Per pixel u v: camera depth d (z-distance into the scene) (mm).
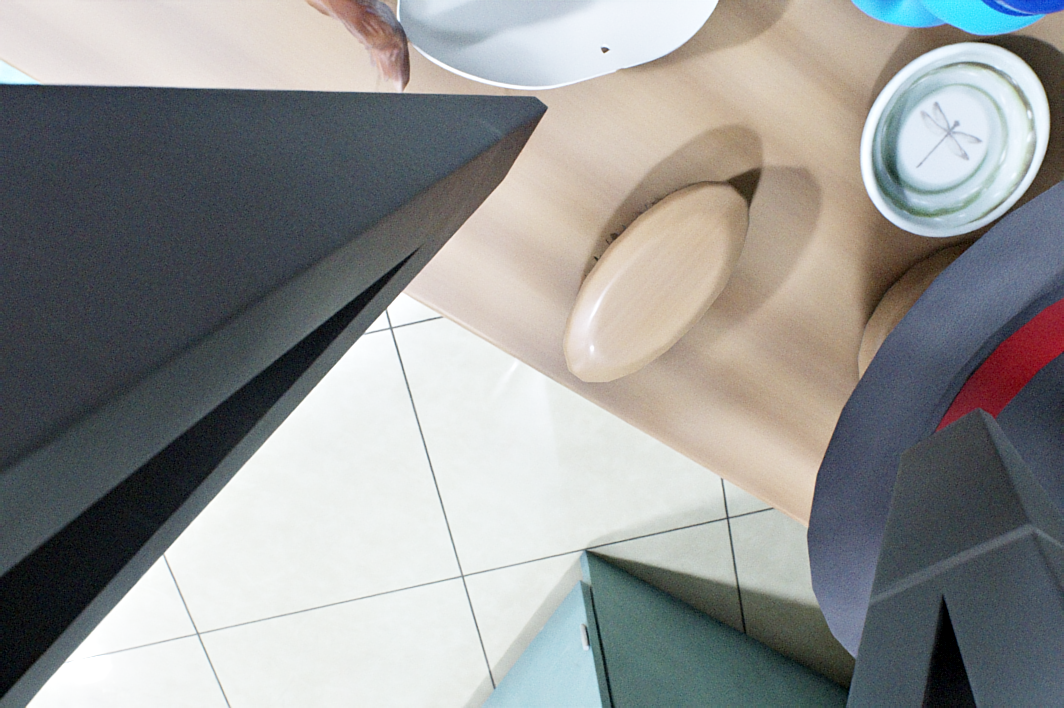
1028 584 70
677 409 549
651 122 486
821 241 517
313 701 1658
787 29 474
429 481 1511
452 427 1478
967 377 398
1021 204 518
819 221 513
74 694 1613
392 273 72
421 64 466
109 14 447
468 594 1600
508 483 1523
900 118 486
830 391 553
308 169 53
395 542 1549
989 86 482
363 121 61
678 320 481
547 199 497
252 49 458
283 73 463
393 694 1666
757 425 558
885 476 418
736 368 542
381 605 1593
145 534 60
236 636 1594
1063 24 483
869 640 84
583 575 1537
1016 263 383
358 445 1477
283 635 1600
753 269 520
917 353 393
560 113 481
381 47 405
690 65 477
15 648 55
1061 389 351
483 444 1493
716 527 1586
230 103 53
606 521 1565
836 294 530
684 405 549
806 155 499
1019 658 68
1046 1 346
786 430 560
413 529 1542
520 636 1640
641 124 486
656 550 1594
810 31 475
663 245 465
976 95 485
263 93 56
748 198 505
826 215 512
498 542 1564
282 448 1469
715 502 1567
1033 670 66
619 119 484
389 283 73
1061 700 63
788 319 533
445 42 436
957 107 487
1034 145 485
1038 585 69
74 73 456
